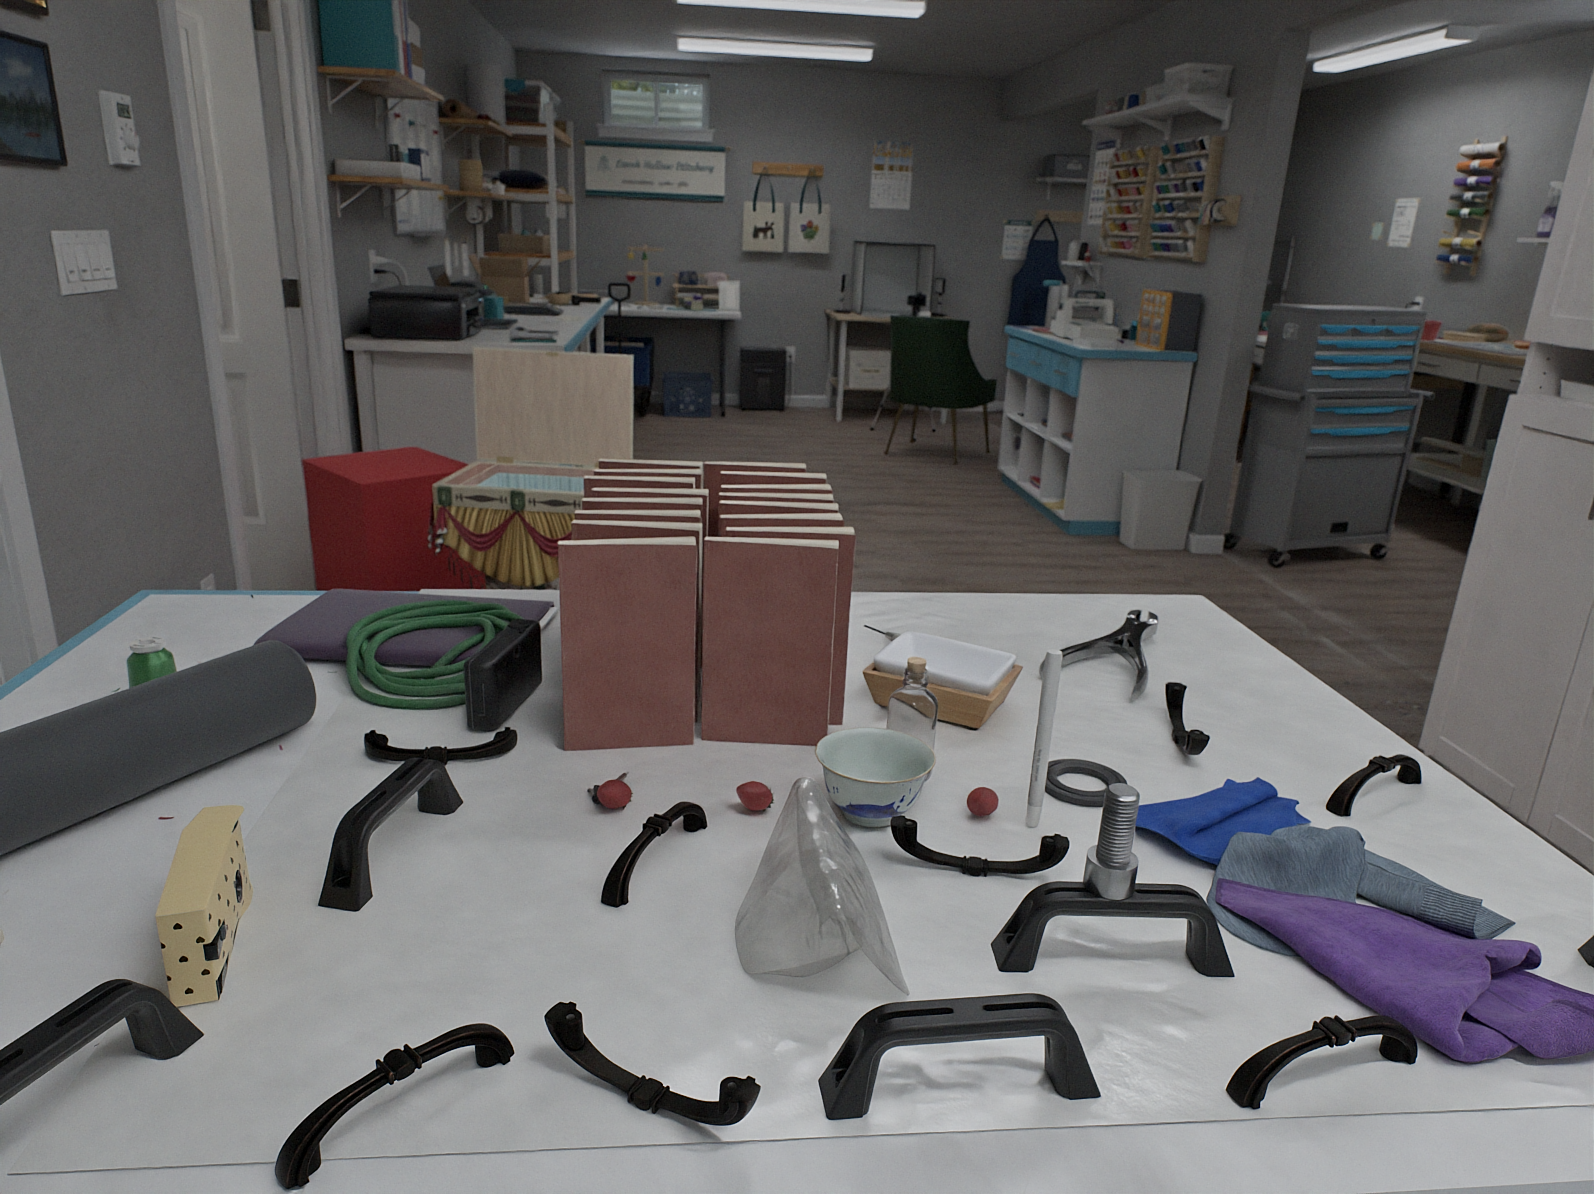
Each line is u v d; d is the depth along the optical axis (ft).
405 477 9.808
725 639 2.953
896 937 2.245
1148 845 2.628
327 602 3.817
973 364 21.080
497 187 18.512
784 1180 1.668
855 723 3.210
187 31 10.571
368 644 3.406
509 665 3.094
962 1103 1.825
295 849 2.463
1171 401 16.332
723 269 26.697
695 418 25.635
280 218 11.319
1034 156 26.496
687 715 2.998
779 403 26.922
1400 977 2.099
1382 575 15.491
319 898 2.292
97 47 7.021
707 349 27.311
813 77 25.435
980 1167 1.707
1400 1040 1.934
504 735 2.920
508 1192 1.628
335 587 10.439
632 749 2.994
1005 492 19.523
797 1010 2.024
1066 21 18.798
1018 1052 1.944
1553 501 7.947
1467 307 20.274
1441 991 2.030
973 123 26.110
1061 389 16.745
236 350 11.586
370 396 12.480
